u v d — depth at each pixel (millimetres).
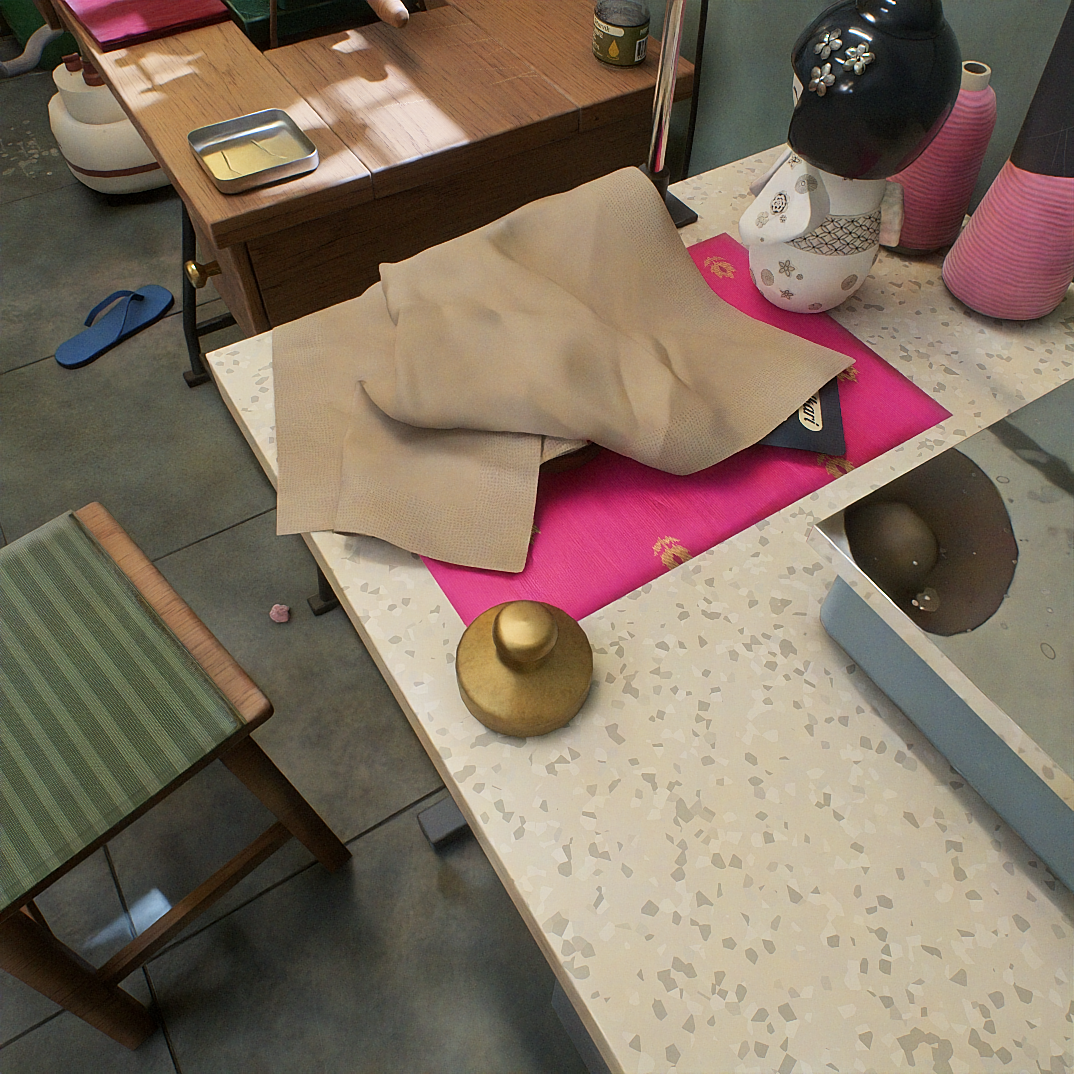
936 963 316
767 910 326
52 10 1098
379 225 703
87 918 1042
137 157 1815
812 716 374
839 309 536
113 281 1757
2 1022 975
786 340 505
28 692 723
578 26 804
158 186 1891
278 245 666
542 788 353
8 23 2187
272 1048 965
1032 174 468
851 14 411
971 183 532
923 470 365
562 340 436
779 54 704
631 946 318
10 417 1528
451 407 422
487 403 418
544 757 360
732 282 550
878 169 440
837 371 479
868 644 366
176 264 1793
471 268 495
